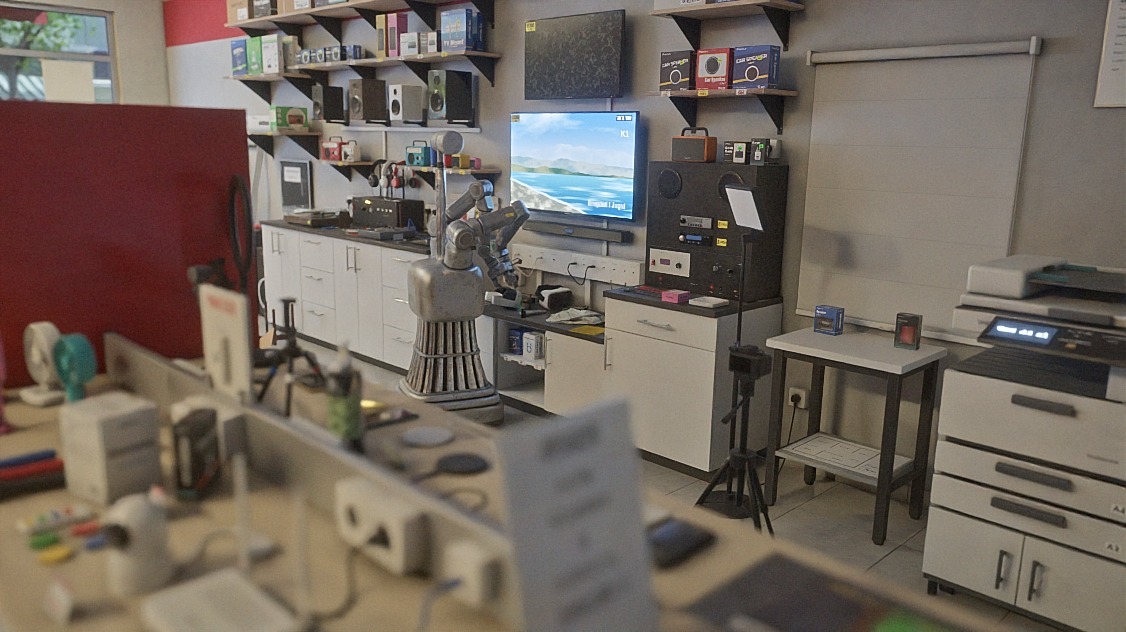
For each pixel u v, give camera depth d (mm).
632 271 4462
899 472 3356
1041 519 2551
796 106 3759
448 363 4301
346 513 1245
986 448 2686
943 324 3414
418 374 4337
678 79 3915
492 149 5235
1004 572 2674
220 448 1474
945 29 3276
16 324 1974
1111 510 2439
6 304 1953
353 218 6056
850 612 1112
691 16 3937
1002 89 3153
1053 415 2514
